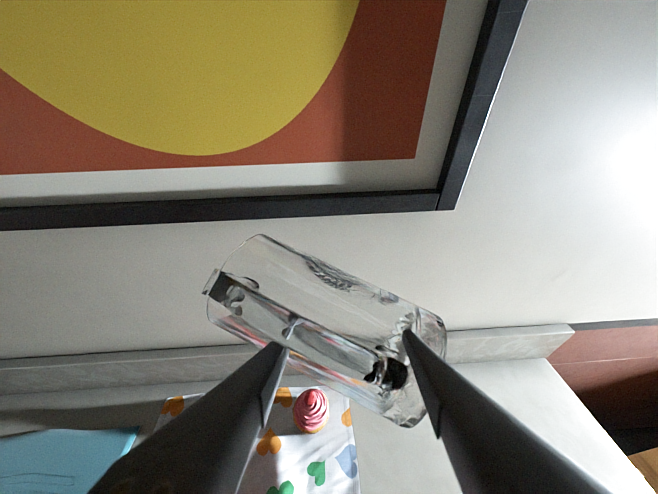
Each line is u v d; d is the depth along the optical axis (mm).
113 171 209
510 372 458
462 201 263
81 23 151
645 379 649
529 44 180
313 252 297
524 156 234
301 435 384
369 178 227
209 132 194
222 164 211
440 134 205
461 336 417
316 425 363
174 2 147
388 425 393
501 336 416
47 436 388
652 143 234
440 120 198
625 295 394
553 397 422
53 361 397
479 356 456
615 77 197
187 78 171
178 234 269
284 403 423
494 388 436
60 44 156
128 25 152
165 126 189
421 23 160
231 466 58
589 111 212
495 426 62
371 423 396
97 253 279
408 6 154
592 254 328
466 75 180
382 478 342
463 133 195
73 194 220
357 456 362
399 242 294
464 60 174
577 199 270
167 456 55
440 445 371
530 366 467
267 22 155
